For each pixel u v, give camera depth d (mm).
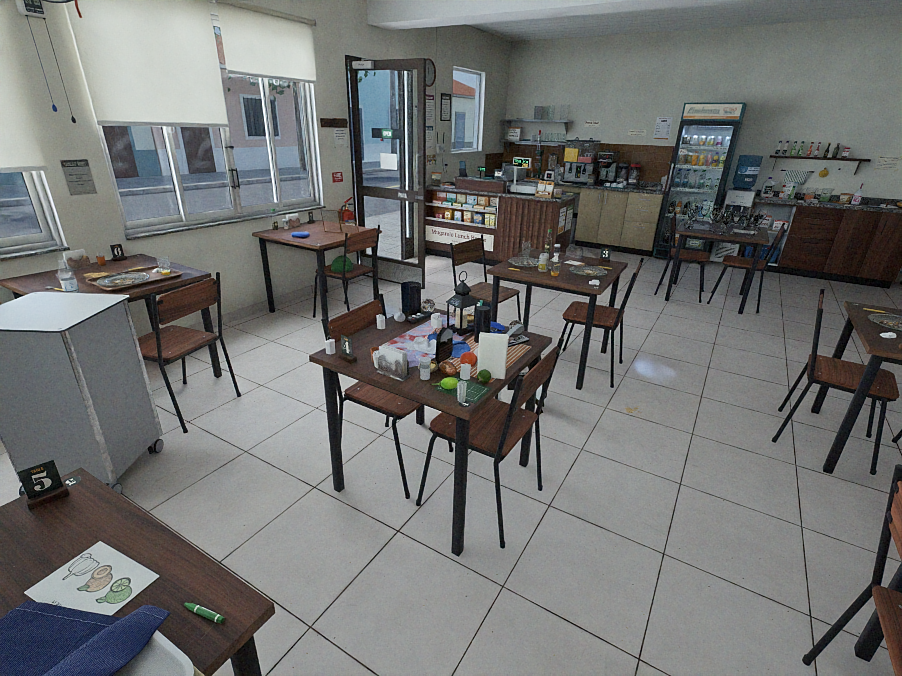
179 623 958
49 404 2068
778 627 1786
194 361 3555
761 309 4956
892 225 5492
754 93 6097
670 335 4264
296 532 2117
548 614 1799
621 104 6895
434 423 2123
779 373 3653
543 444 2750
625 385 3410
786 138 6085
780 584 1954
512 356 2088
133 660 854
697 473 2561
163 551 1112
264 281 4471
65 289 2509
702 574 1983
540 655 1661
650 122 6785
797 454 2742
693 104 5923
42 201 2992
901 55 5356
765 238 4566
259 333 4046
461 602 1832
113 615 971
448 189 6099
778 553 2096
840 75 5649
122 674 833
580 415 3038
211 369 3450
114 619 960
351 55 4741
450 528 2161
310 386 3270
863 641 1672
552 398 3217
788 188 6118
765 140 6197
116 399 2245
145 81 3227
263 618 984
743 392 3370
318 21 4326
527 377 1786
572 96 7192
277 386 3258
